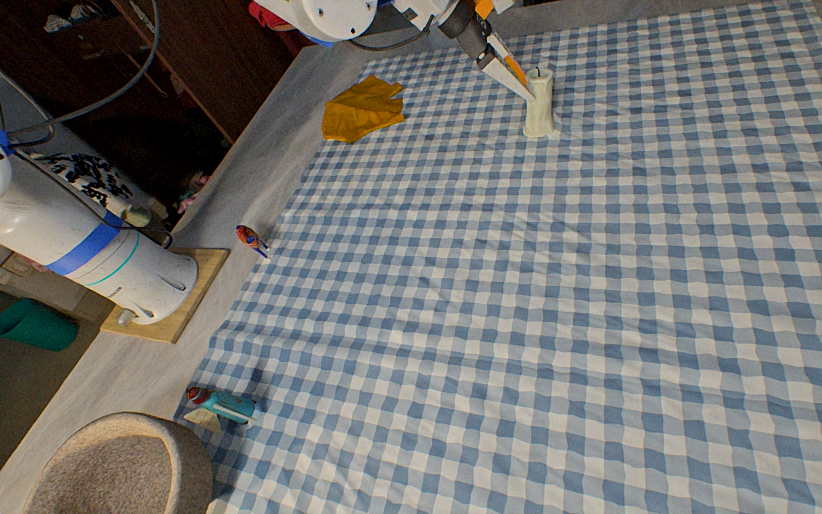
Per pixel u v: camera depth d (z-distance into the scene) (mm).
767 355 422
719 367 427
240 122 1577
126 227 629
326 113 941
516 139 727
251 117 1635
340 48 1174
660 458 398
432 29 1074
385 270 639
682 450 396
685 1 820
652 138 636
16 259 1585
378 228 698
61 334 1800
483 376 494
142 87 2029
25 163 533
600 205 592
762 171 547
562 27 896
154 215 2145
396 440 482
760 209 516
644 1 862
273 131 1005
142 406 625
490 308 547
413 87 932
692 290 482
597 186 613
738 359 427
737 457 381
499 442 448
